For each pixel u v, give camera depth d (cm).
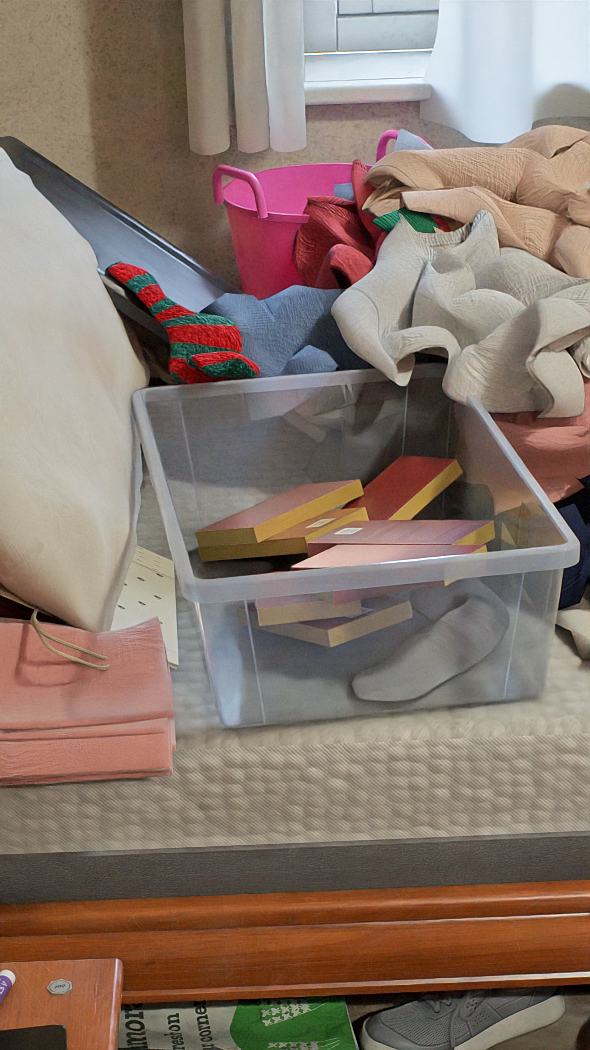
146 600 249.5
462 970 232.6
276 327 286.7
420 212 296.0
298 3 326.2
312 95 344.3
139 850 229.6
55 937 230.1
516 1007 273.4
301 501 263.2
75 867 230.2
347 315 276.8
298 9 326.4
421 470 264.5
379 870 231.1
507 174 302.3
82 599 231.2
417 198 295.5
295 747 225.7
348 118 350.4
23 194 265.4
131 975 231.9
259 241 318.6
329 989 233.2
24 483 227.5
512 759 226.3
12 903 231.2
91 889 231.2
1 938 230.1
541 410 260.7
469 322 271.1
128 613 243.4
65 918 229.1
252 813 227.9
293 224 314.1
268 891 231.7
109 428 249.6
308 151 352.3
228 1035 255.7
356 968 232.2
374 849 230.2
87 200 305.1
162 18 343.6
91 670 228.4
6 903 231.6
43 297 249.9
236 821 228.3
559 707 228.6
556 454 255.2
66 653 229.4
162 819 228.0
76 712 223.9
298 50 328.1
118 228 303.1
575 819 229.3
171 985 232.5
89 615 231.8
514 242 293.1
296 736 226.1
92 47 345.1
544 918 230.4
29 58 345.5
